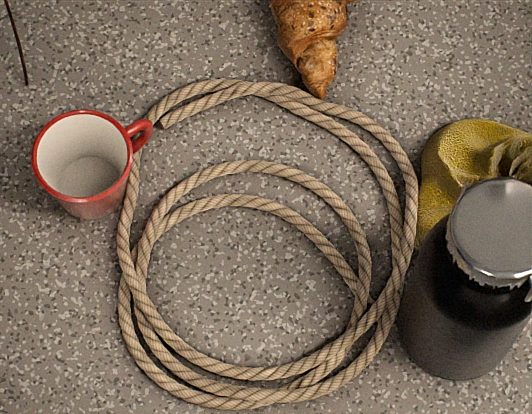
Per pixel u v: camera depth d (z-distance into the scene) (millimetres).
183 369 887
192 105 949
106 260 920
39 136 887
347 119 953
